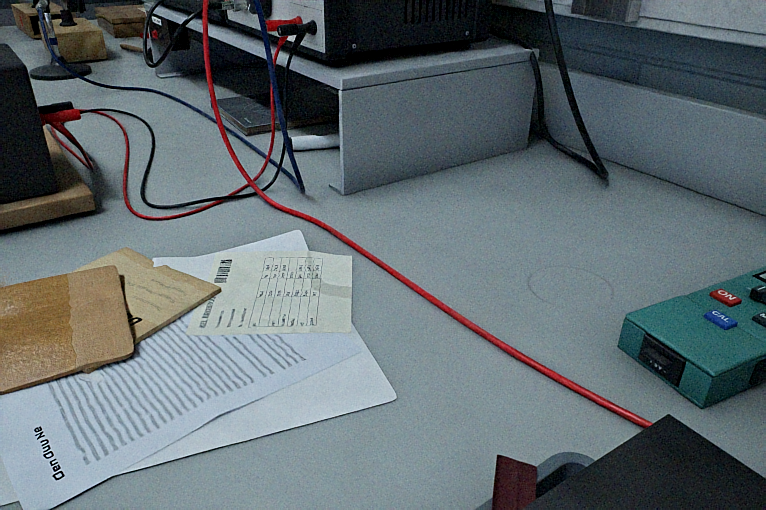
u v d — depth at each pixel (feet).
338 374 1.277
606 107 2.346
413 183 2.187
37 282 1.485
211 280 1.585
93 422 1.146
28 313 1.409
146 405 1.188
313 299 1.515
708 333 1.267
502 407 1.202
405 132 2.125
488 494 1.022
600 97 2.356
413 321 1.451
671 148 2.174
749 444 1.125
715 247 1.790
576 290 1.578
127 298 1.488
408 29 2.093
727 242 1.818
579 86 2.421
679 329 1.278
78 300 1.440
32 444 1.099
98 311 1.400
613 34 2.325
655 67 2.224
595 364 1.320
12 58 1.753
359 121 1.996
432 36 2.160
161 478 1.043
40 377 1.230
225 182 2.176
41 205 1.823
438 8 2.126
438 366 1.308
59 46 3.707
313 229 1.863
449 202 2.047
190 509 0.990
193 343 1.359
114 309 1.404
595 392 1.242
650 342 1.276
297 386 1.243
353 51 2.011
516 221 1.926
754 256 1.745
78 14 5.915
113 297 1.467
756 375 1.228
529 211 1.992
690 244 1.805
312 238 1.812
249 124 2.633
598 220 1.939
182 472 1.055
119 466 1.058
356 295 1.546
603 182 2.214
